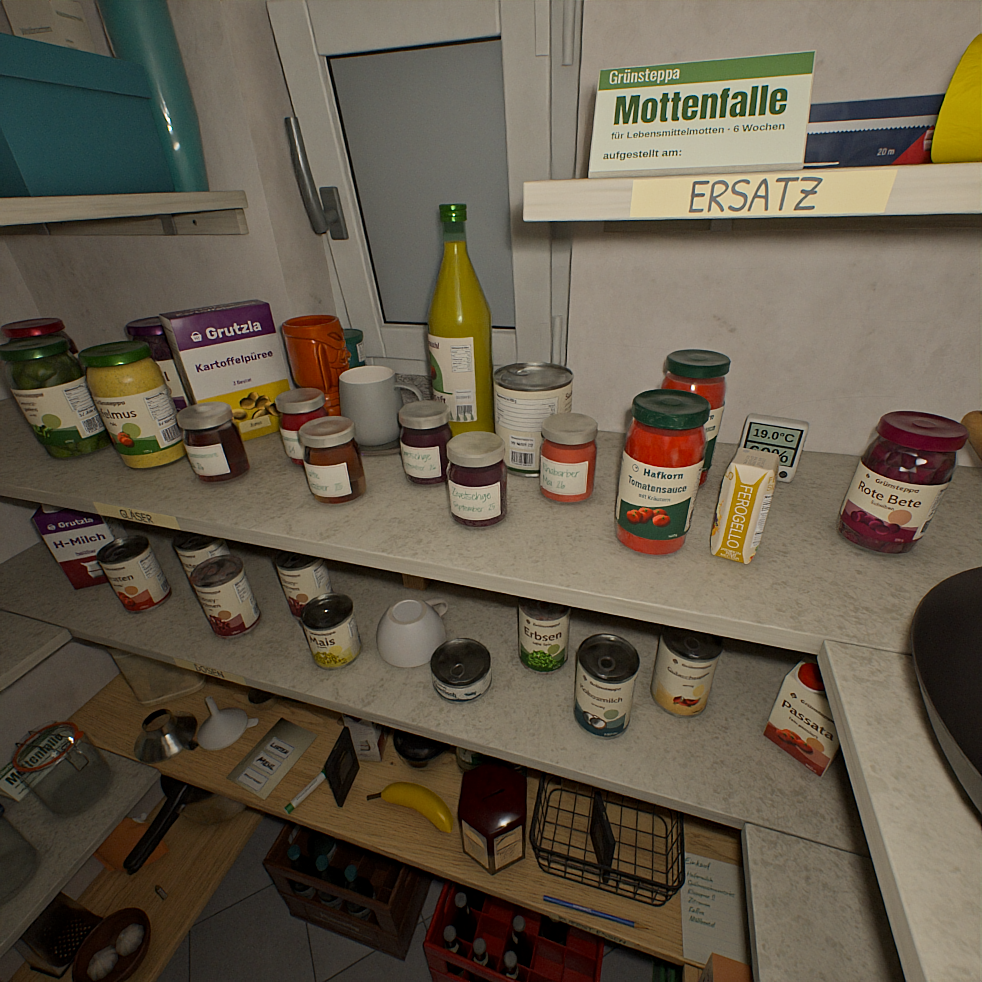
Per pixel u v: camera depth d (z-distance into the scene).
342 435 0.568
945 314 0.573
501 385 0.606
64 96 0.540
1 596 0.914
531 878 0.865
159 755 1.061
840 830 0.548
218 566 0.780
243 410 0.751
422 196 0.757
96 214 0.562
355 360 0.858
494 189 0.723
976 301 0.559
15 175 0.513
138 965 1.103
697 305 0.643
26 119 0.510
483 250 0.780
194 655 0.783
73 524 0.865
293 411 0.648
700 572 0.485
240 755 1.069
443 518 0.577
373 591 0.892
